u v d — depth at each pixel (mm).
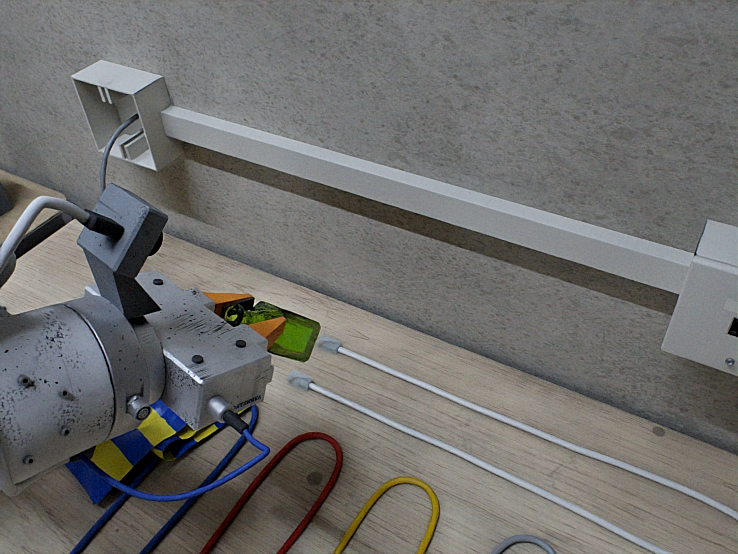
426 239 610
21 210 865
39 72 765
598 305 554
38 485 572
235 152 646
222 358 376
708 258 432
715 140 425
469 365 644
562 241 512
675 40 401
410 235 617
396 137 556
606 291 541
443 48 484
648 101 432
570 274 549
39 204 297
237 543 526
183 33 609
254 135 628
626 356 572
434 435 589
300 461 576
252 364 380
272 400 625
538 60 453
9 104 842
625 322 550
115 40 664
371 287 693
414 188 556
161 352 369
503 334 634
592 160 477
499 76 475
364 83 539
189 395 363
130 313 358
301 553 518
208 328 400
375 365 643
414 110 530
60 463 359
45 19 700
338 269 703
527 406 606
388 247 643
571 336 591
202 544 527
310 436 590
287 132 618
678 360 546
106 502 557
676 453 564
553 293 571
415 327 696
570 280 553
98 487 553
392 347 665
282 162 620
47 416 313
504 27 451
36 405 309
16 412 303
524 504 538
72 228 832
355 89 547
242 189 704
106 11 645
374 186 578
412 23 484
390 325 687
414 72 509
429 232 603
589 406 603
